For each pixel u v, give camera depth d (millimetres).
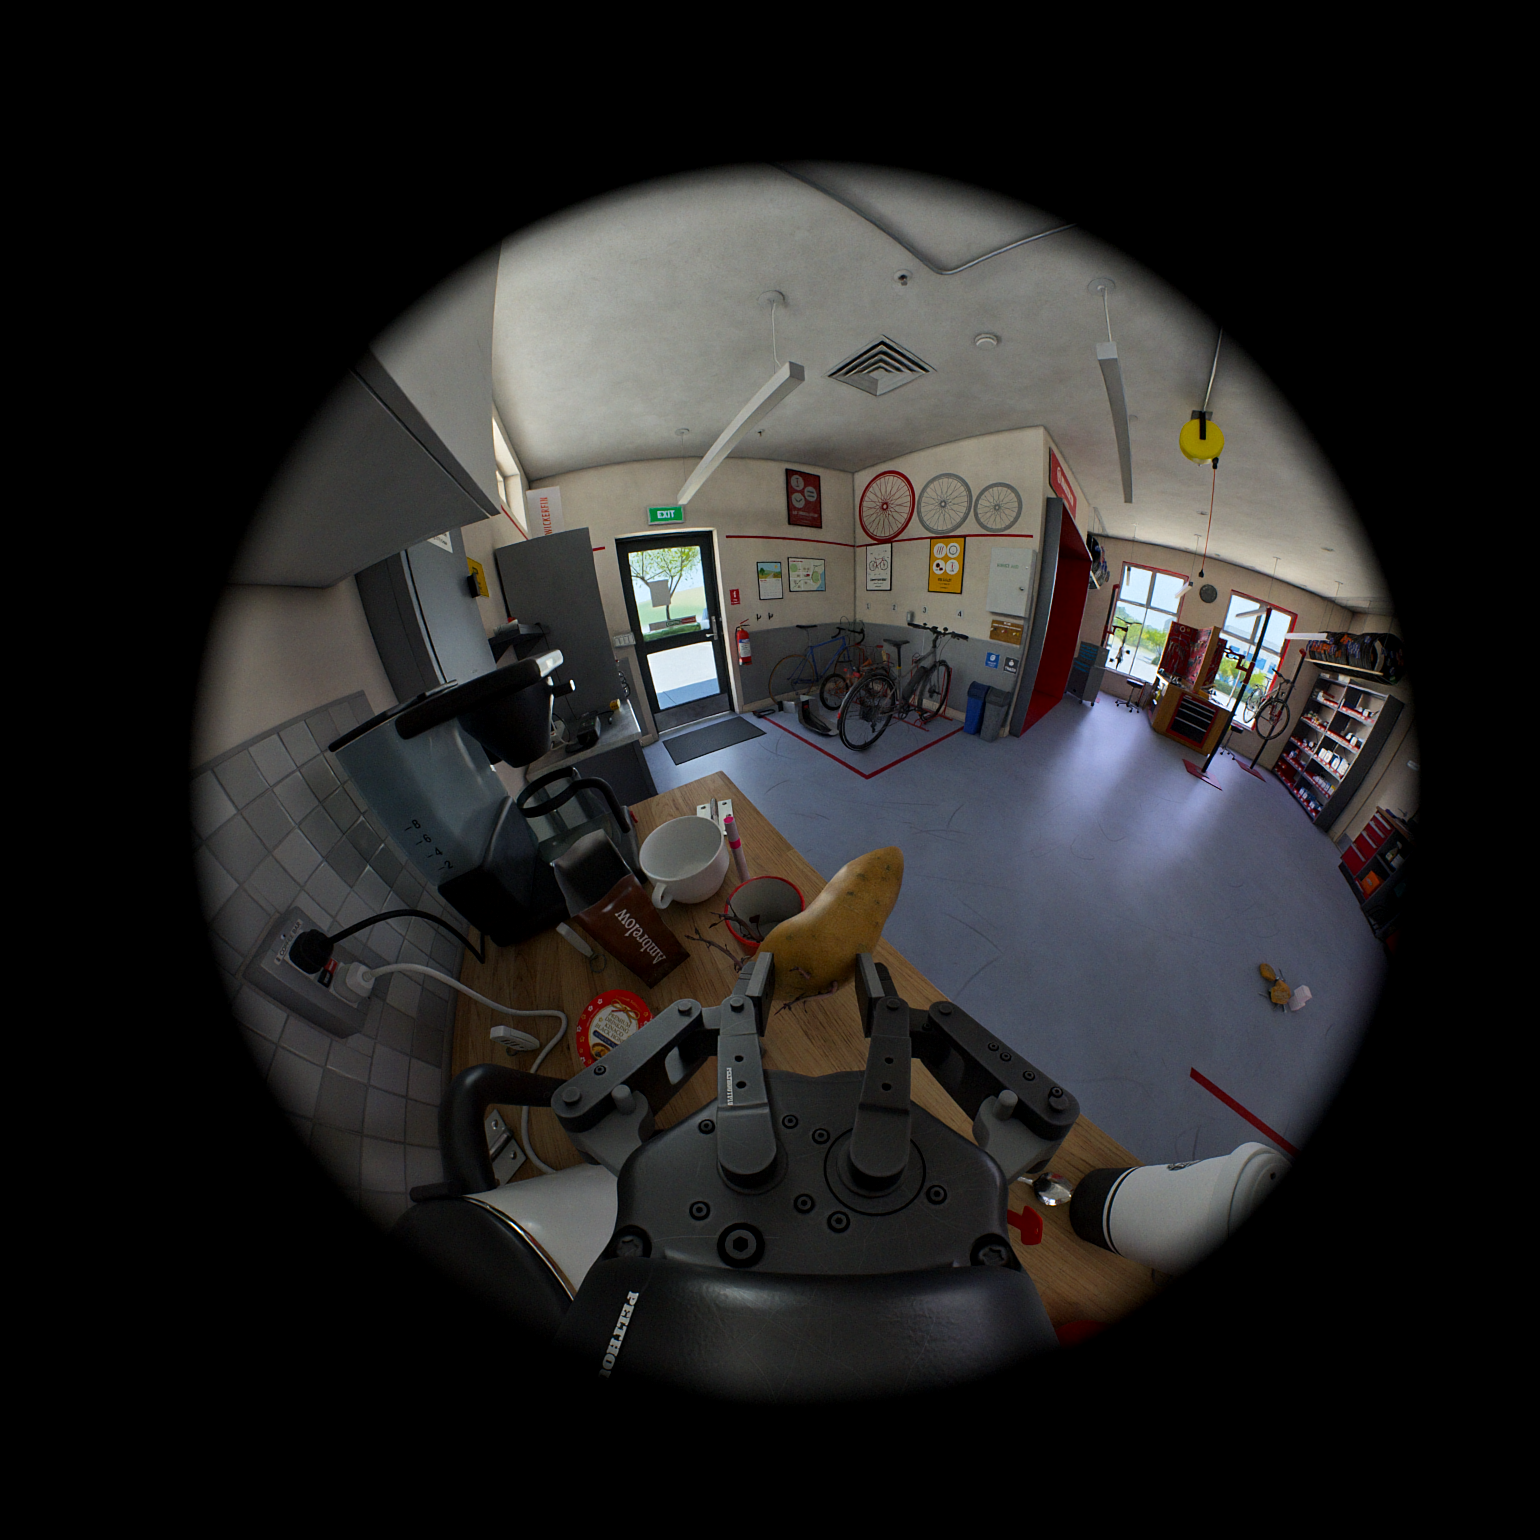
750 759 2599
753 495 2341
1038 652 2277
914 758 2493
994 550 1948
